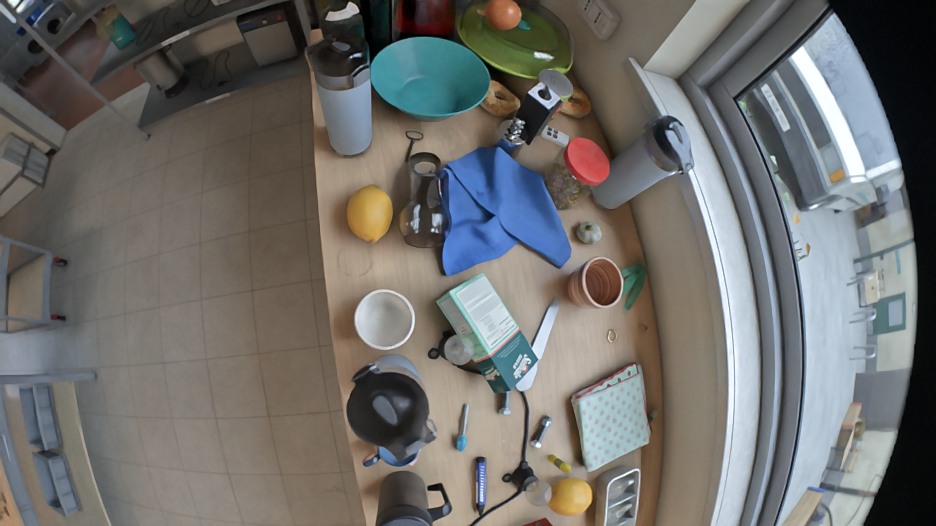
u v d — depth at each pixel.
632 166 0.420
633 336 0.535
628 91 0.469
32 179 1.455
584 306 0.496
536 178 0.538
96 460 1.328
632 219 0.568
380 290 0.481
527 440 0.509
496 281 0.553
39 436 1.072
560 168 0.550
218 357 1.426
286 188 1.537
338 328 0.545
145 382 1.407
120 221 1.539
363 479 0.508
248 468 1.350
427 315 0.546
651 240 0.531
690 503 0.376
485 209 0.555
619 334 0.536
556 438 0.513
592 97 0.594
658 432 0.505
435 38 0.537
